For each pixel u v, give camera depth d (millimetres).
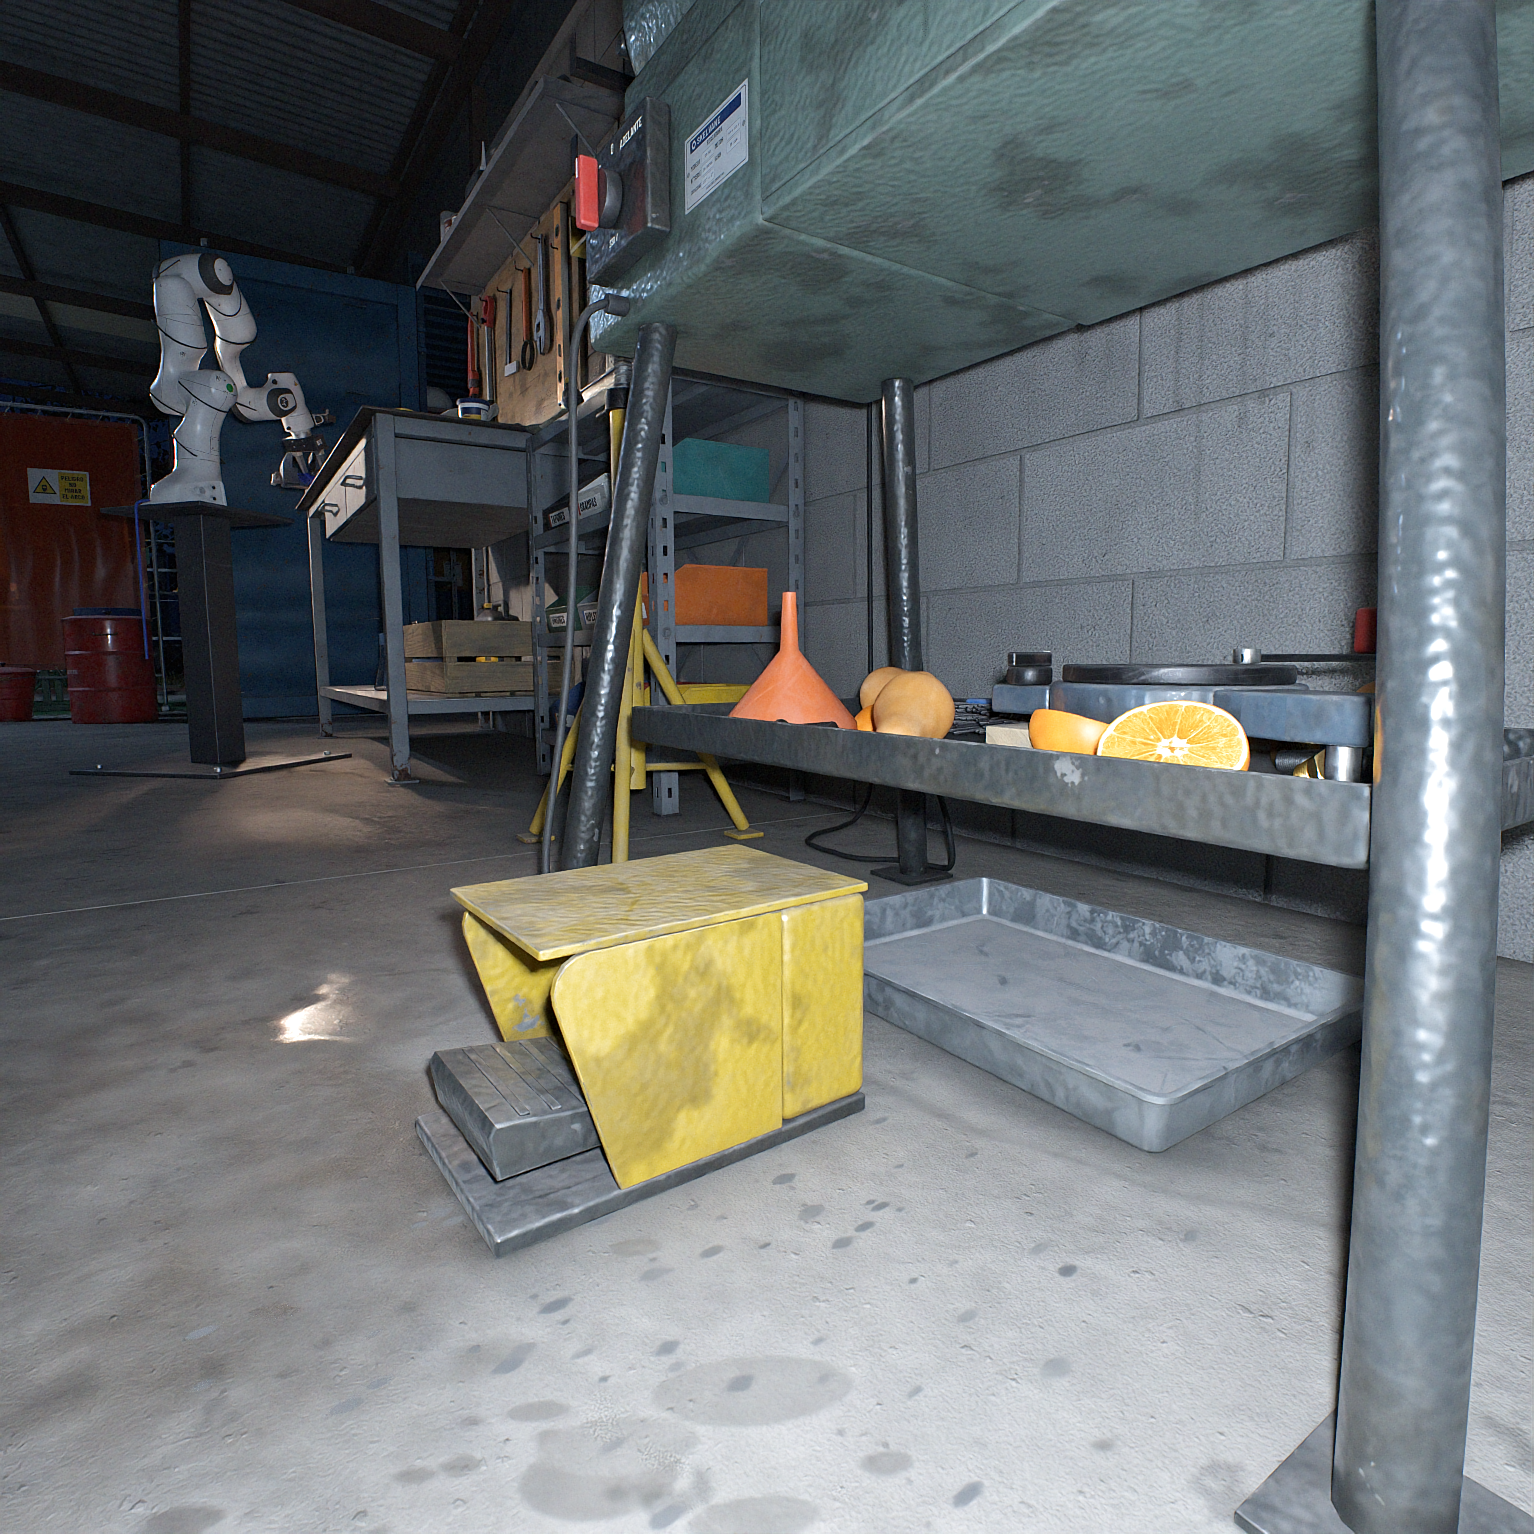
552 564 3007
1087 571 1232
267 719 4485
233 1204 475
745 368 974
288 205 4899
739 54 645
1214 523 1072
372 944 922
